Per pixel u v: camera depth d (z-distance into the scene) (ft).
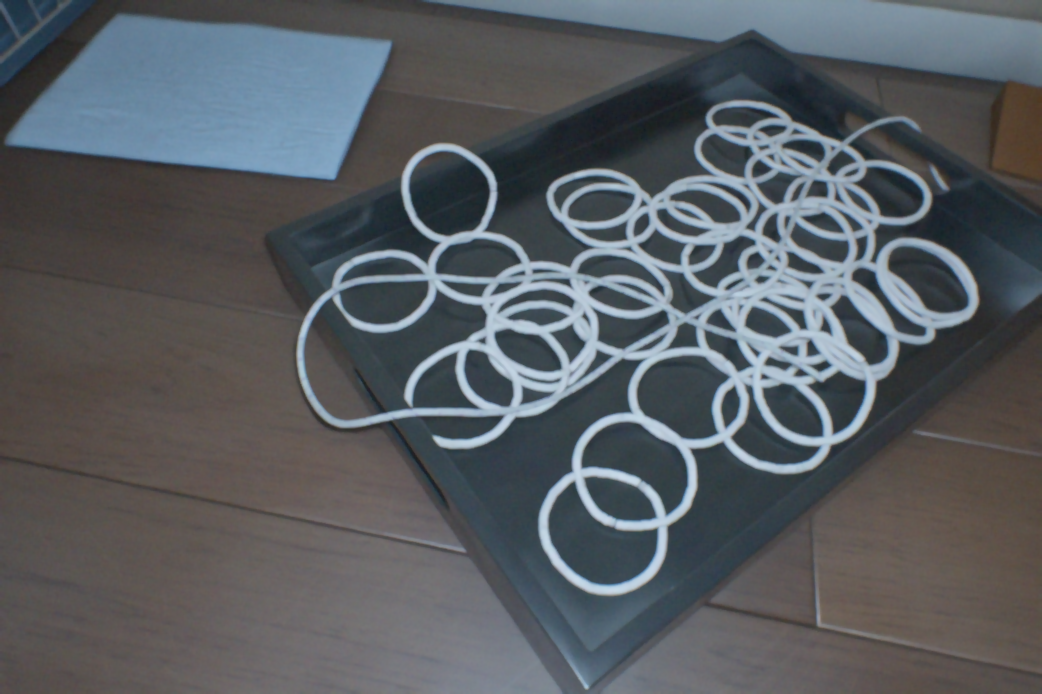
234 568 1.226
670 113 1.971
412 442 1.200
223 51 2.090
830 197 1.747
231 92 1.981
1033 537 1.310
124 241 1.673
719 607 1.219
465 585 1.222
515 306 1.520
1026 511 1.341
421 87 2.080
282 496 1.306
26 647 1.139
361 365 1.289
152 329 1.523
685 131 1.925
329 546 1.255
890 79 2.196
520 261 1.616
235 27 2.160
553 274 1.523
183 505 1.291
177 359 1.479
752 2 2.162
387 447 1.374
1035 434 1.444
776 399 1.417
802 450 1.350
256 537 1.260
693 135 1.915
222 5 2.311
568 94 2.085
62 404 1.405
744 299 1.555
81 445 1.354
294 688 1.117
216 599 1.194
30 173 1.801
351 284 1.410
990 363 1.437
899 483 1.366
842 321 1.544
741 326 1.450
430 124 1.977
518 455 1.322
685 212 1.733
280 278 1.621
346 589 1.211
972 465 1.395
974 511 1.337
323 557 1.243
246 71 2.040
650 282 1.592
